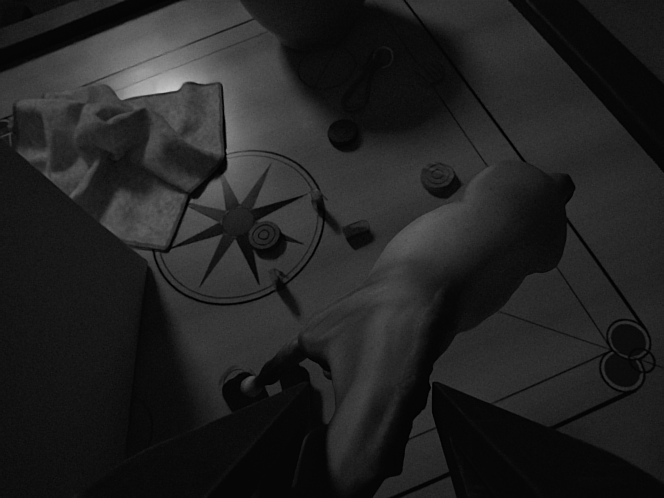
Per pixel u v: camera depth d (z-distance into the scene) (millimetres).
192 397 393
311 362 391
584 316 376
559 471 76
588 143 445
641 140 431
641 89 440
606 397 348
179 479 76
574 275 392
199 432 97
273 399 121
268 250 438
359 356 146
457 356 376
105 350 368
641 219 404
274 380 217
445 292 165
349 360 151
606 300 379
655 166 424
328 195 461
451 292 167
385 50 535
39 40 617
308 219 452
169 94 550
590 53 468
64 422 313
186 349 412
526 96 479
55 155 504
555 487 71
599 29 480
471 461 102
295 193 468
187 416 386
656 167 424
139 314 426
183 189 481
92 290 361
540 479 73
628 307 374
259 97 531
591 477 73
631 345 361
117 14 626
